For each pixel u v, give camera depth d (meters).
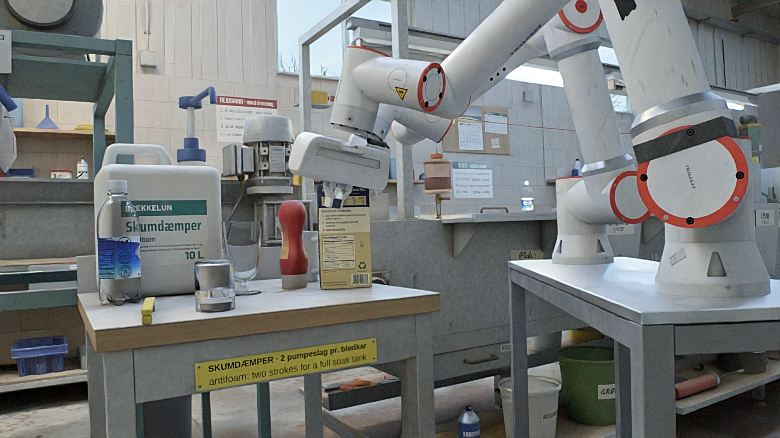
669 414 0.647
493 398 3.319
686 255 0.766
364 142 1.100
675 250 0.785
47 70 1.604
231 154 1.539
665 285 0.786
